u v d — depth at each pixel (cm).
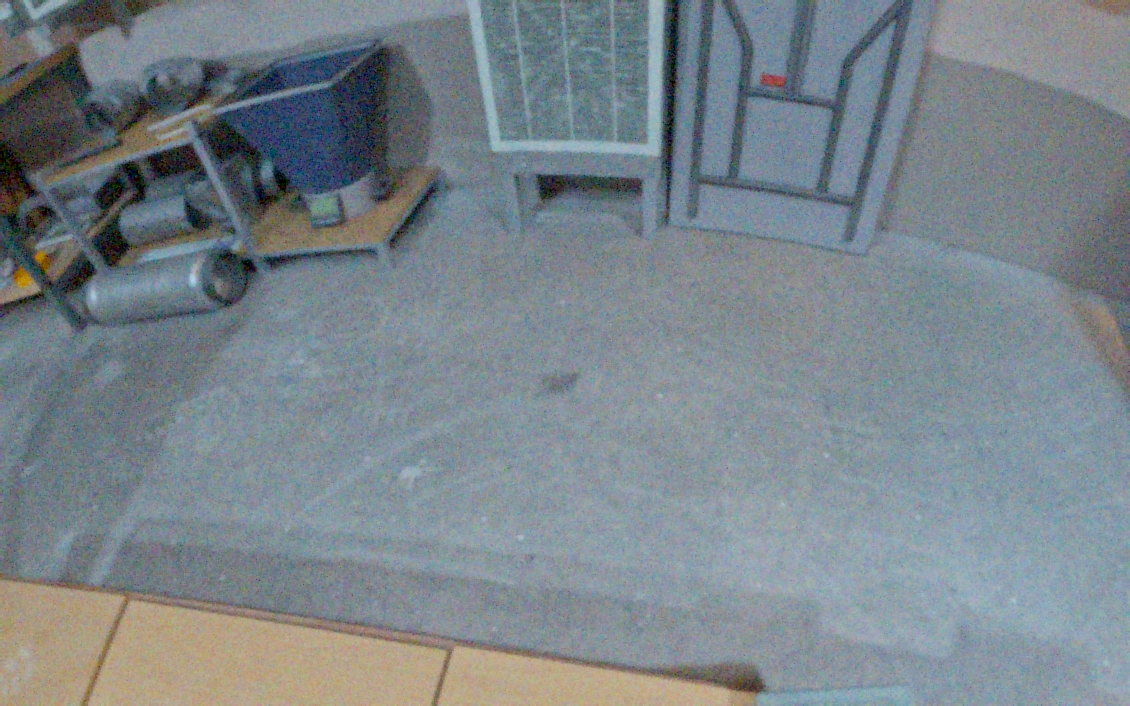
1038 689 107.8
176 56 111.4
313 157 124.7
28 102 110.9
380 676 78.0
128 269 137.0
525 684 77.4
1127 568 117.0
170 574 119.5
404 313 144.9
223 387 138.9
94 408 140.9
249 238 141.1
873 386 133.3
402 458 127.3
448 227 159.4
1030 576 116.0
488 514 121.6
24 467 135.3
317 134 117.1
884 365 135.9
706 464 125.0
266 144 118.0
